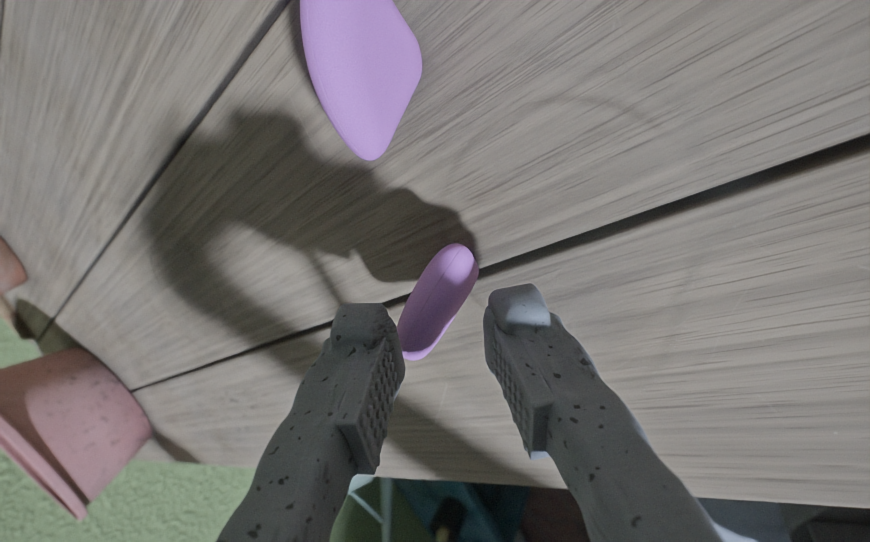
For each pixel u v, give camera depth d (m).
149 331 0.366
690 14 0.097
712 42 0.097
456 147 0.141
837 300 0.110
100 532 0.652
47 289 0.454
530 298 0.103
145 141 0.227
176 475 0.755
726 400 0.138
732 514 0.389
